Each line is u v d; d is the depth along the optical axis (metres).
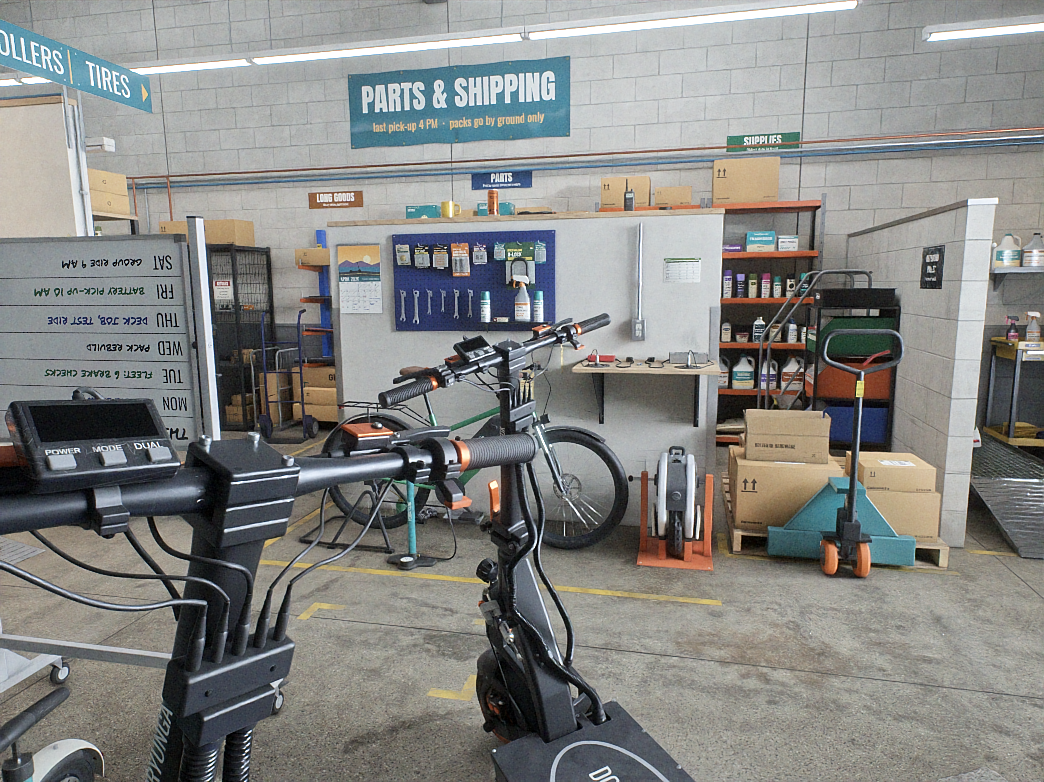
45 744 2.223
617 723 1.812
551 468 3.659
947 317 3.737
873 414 4.684
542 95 6.408
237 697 0.513
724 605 3.108
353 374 4.402
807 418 3.643
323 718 2.329
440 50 6.567
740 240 6.211
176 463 0.445
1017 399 5.455
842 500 3.486
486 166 6.600
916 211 5.862
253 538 0.495
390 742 2.203
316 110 6.936
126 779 2.058
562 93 6.364
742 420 6.135
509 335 4.131
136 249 1.965
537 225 3.995
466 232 4.076
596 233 3.926
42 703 1.319
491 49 6.458
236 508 0.475
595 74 6.282
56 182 3.917
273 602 3.186
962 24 4.529
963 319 3.589
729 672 2.576
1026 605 3.093
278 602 3.186
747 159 5.692
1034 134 5.594
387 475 0.611
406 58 6.652
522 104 6.460
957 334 3.606
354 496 4.532
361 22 6.699
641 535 3.718
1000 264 5.634
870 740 2.194
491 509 1.887
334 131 6.926
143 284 1.977
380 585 3.352
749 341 6.047
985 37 5.572
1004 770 2.061
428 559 3.621
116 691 2.504
